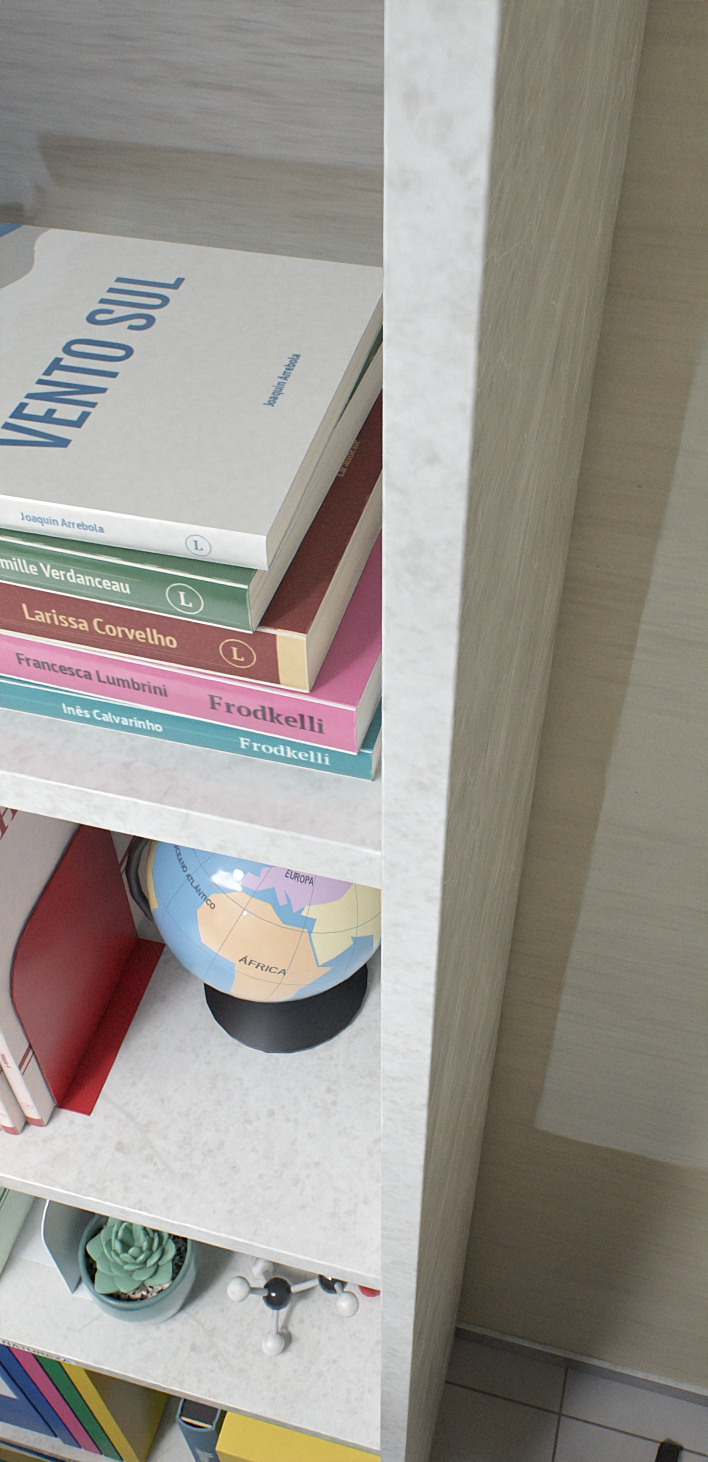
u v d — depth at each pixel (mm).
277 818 353
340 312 378
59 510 314
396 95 192
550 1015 1008
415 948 368
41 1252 941
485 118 191
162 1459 1204
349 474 369
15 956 569
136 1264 860
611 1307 1441
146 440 332
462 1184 896
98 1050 678
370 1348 897
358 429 383
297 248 555
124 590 323
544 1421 1577
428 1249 619
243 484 319
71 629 344
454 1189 781
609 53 348
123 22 502
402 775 311
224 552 311
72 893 618
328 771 363
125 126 534
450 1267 982
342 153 518
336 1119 653
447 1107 550
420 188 201
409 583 264
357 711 339
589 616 692
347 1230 614
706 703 717
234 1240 613
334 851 350
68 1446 1211
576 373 461
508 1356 1628
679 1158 1131
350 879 358
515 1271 1436
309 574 338
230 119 520
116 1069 672
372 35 482
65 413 341
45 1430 1200
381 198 528
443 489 244
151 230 567
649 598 672
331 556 344
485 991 684
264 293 385
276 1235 612
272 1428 999
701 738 738
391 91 192
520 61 204
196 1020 692
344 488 364
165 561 316
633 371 577
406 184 202
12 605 344
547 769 793
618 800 797
